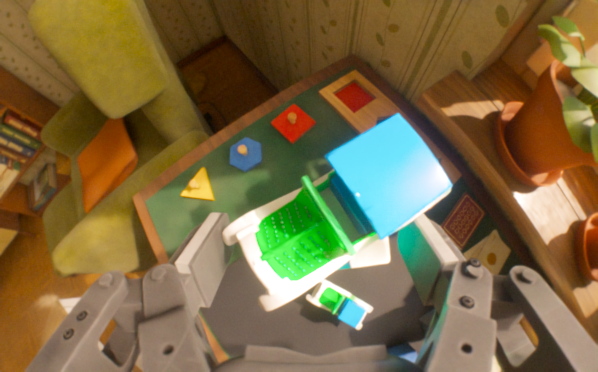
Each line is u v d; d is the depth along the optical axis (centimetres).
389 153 6.3
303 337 31.6
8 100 58.4
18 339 87.0
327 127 42.2
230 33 132.6
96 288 5.2
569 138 14.6
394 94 44.2
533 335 24.9
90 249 50.5
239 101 131.7
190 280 6.7
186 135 56.1
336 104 42.3
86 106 68.6
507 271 32.4
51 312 37.4
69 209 78.8
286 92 45.4
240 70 139.6
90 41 22.6
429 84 37.4
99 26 22.1
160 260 36.5
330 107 43.5
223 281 34.6
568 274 19.7
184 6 109.6
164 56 41.5
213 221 9.1
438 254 6.7
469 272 5.5
